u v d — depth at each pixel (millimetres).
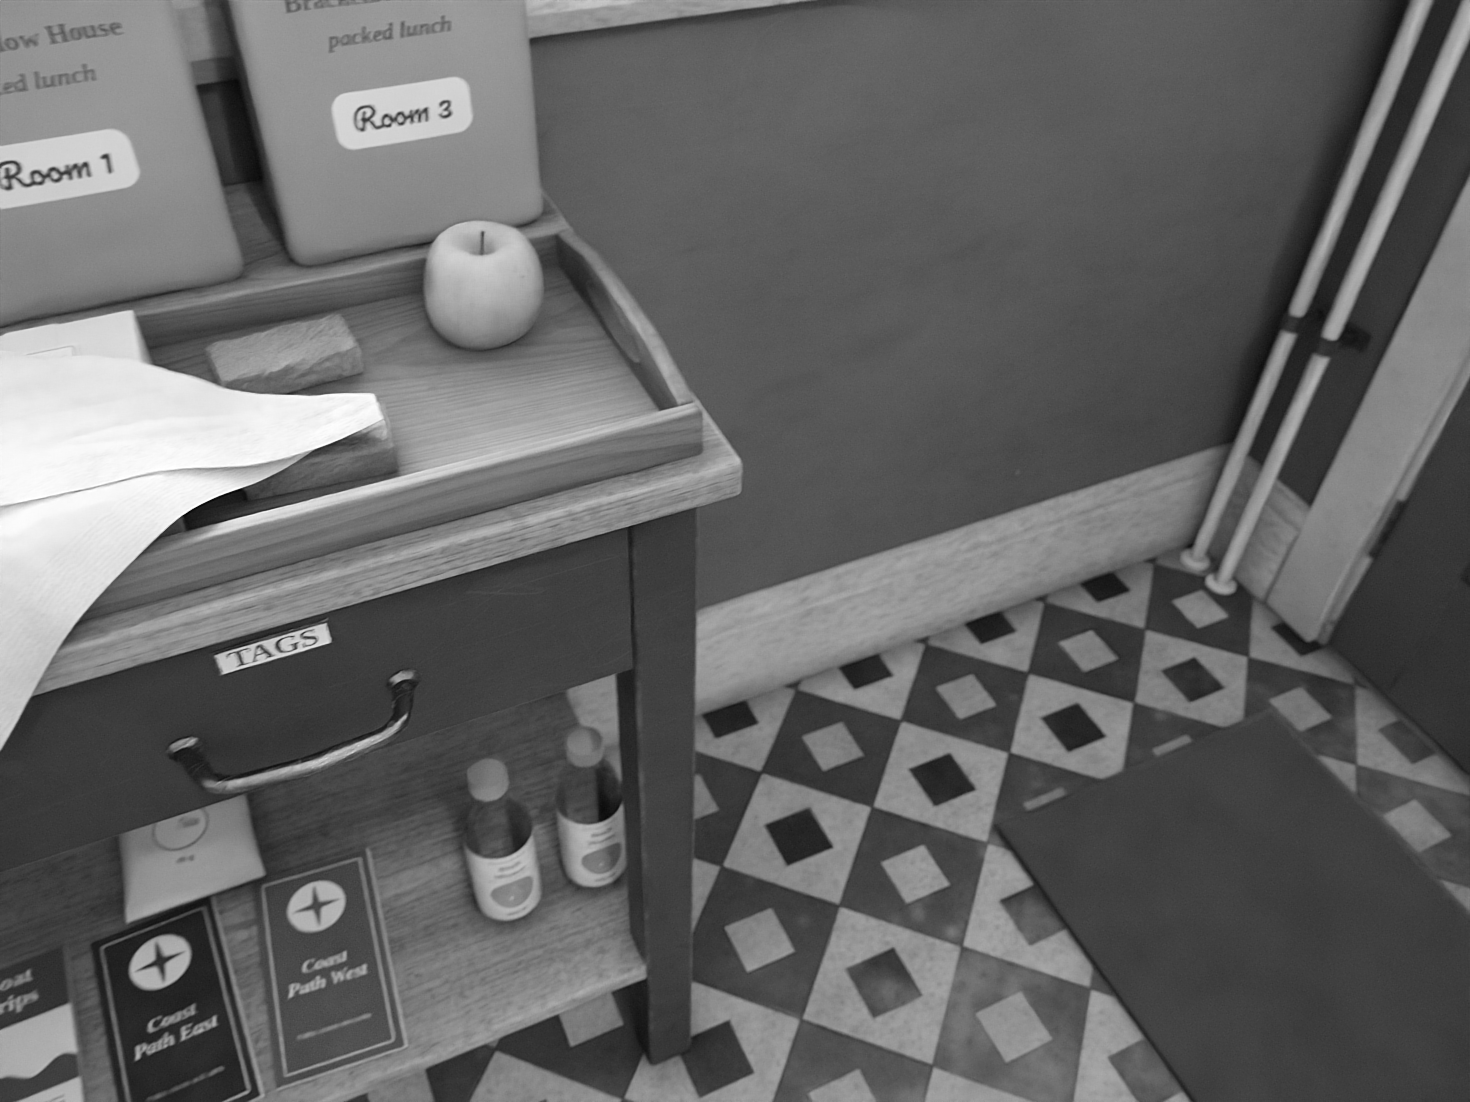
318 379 733
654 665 839
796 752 1606
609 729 1579
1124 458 1733
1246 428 1716
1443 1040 1335
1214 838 1523
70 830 692
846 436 1444
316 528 624
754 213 1176
